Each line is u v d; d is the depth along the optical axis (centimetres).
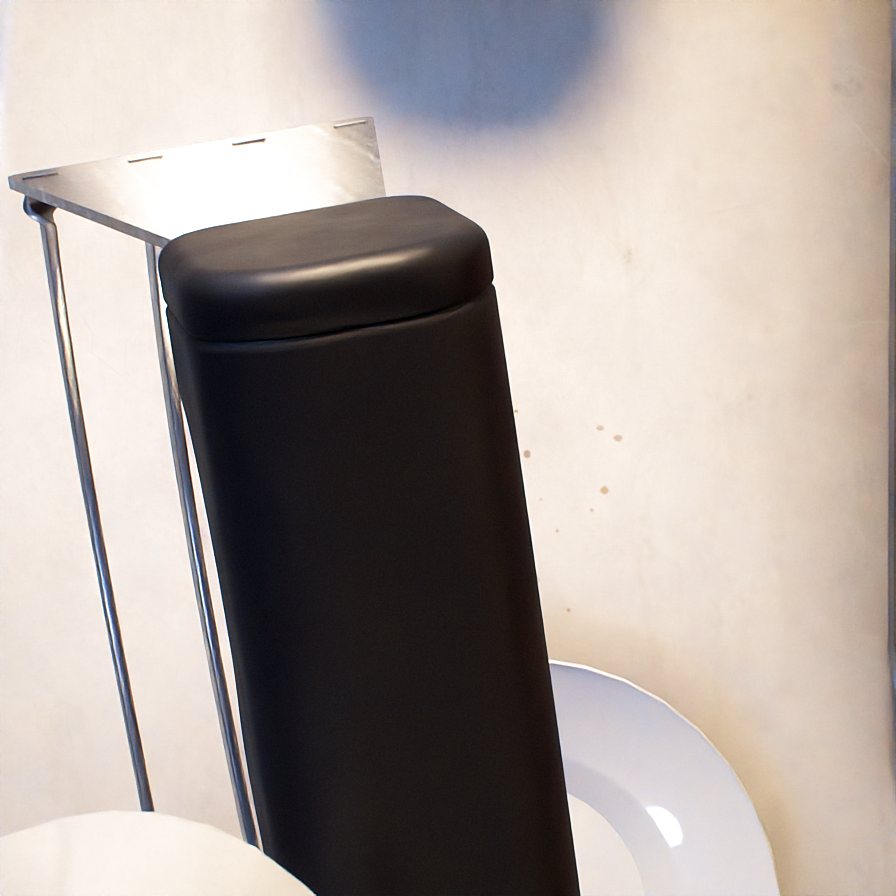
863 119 58.9
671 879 55.8
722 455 57.7
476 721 19.4
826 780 57.5
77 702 54.5
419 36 57.0
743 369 57.9
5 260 54.9
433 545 19.0
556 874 20.1
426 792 19.4
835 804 57.5
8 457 54.6
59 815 54.2
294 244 19.3
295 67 56.5
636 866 56.1
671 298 57.7
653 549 57.2
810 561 57.9
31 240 55.0
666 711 55.2
